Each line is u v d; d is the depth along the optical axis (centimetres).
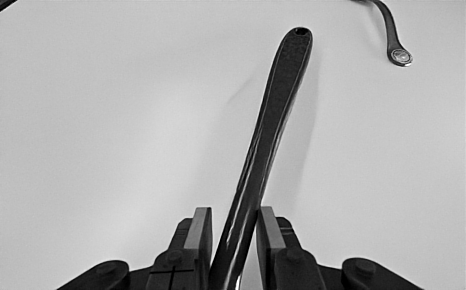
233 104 18.8
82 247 14.1
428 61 19.8
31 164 17.3
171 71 21.2
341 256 13.0
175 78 20.8
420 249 12.9
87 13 27.1
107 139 18.0
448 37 21.1
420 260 12.6
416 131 16.6
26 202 15.8
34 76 22.2
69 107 19.9
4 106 20.5
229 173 15.9
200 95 19.6
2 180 16.8
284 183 15.3
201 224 10.4
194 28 24.2
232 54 21.8
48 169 17.0
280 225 11.0
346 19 23.4
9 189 16.4
